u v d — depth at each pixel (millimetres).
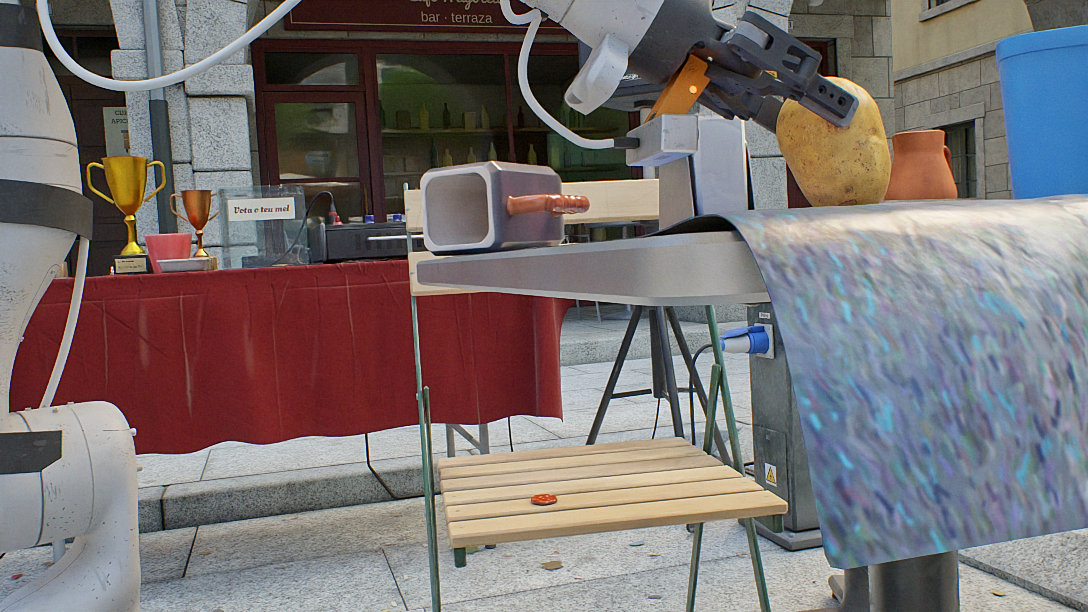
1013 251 280
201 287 2025
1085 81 480
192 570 2280
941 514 243
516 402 2261
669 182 830
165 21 4984
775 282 255
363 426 2135
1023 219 292
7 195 584
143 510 2648
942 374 256
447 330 2183
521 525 948
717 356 1223
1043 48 484
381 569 2206
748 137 6068
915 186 1515
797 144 645
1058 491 255
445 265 654
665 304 282
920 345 257
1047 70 486
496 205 738
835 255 264
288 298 2078
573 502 1026
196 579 2211
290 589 2103
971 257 276
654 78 632
